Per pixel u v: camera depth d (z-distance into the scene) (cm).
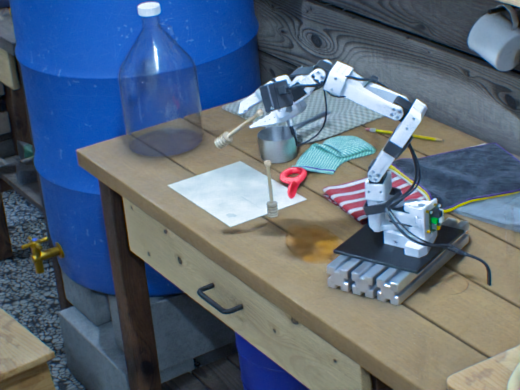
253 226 232.6
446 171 244.2
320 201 239.6
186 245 239.9
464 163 247.8
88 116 289.0
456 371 185.6
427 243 204.6
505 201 232.1
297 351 214.1
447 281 209.1
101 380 331.5
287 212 236.6
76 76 284.7
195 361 353.0
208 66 288.5
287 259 220.2
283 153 255.6
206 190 247.8
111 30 278.6
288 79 207.8
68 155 296.8
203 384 299.6
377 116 273.3
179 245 242.7
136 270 280.6
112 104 286.2
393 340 194.4
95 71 283.1
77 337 337.8
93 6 276.7
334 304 205.4
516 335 192.9
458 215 230.0
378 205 208.0
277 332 218.3
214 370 304.3
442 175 242.4
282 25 314.3
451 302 203.0
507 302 201.7
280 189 245.6
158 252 252.5
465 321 197.6
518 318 197.2
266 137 261.3
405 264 205.8
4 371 311.2
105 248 303.7
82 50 282.0
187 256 241.0
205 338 318.8
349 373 201.1
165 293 307.9
